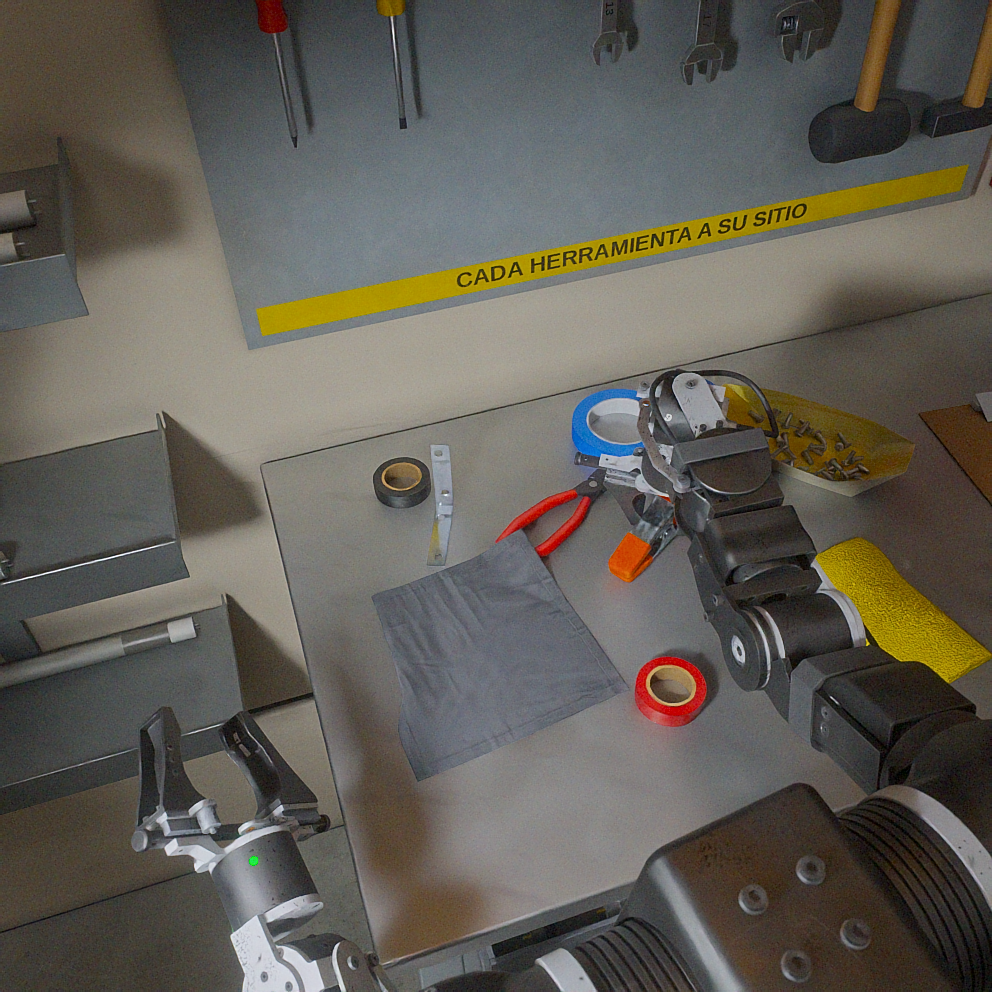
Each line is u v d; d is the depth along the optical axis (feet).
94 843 5.098
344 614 3.161
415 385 3.691
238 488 3.763
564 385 3.931
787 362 4.002
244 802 5.280
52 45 2.544
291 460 3.675
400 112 2.773
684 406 2.564
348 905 5.464
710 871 1.417
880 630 3.020
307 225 3.046
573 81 2.998
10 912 5.295
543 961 1.461
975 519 3.373
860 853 1.435
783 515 2.396
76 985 5.207
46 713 3.777
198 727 3.716
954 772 1.631
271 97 2.749
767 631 2.208
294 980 1.883
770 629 2.211
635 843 2.601
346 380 3.574
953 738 1.714
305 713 4.900
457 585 3.228
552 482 3.555
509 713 2.884
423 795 2.714
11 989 5.202
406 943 2.438
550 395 3.944
